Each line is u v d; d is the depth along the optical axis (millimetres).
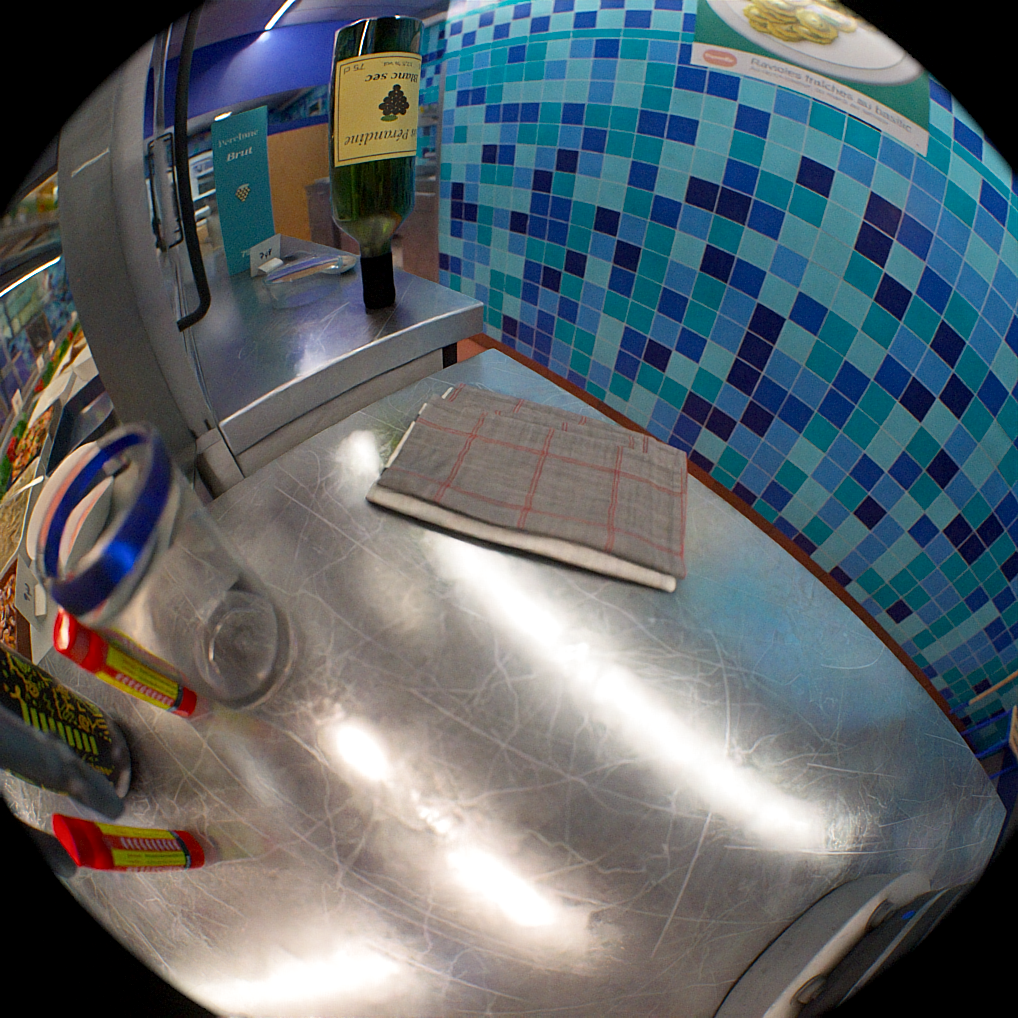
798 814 131
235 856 97
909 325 584
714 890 109
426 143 2055
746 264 895
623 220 1090
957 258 327
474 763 159
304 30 657
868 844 99
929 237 373
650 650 201
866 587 1069
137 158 56
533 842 134
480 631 202
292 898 91
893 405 747
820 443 1022
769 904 93
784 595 226
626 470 271
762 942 73
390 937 89
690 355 1242
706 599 222
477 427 285
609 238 1176
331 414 305
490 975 78
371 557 223
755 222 783
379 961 75
